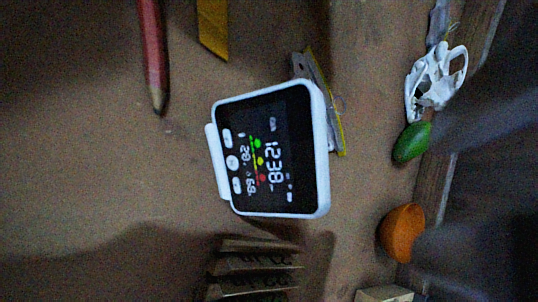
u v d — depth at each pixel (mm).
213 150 153
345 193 273
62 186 117
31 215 114
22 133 111
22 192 112
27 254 115
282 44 186
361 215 307
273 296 184
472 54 413
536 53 50
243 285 153
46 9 114
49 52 114
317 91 112
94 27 121
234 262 145
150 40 128
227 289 142
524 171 375
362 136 282
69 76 117
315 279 254
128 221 132
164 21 137
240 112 135
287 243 190
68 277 123
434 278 56
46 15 114
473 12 433
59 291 122
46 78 114
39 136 113
